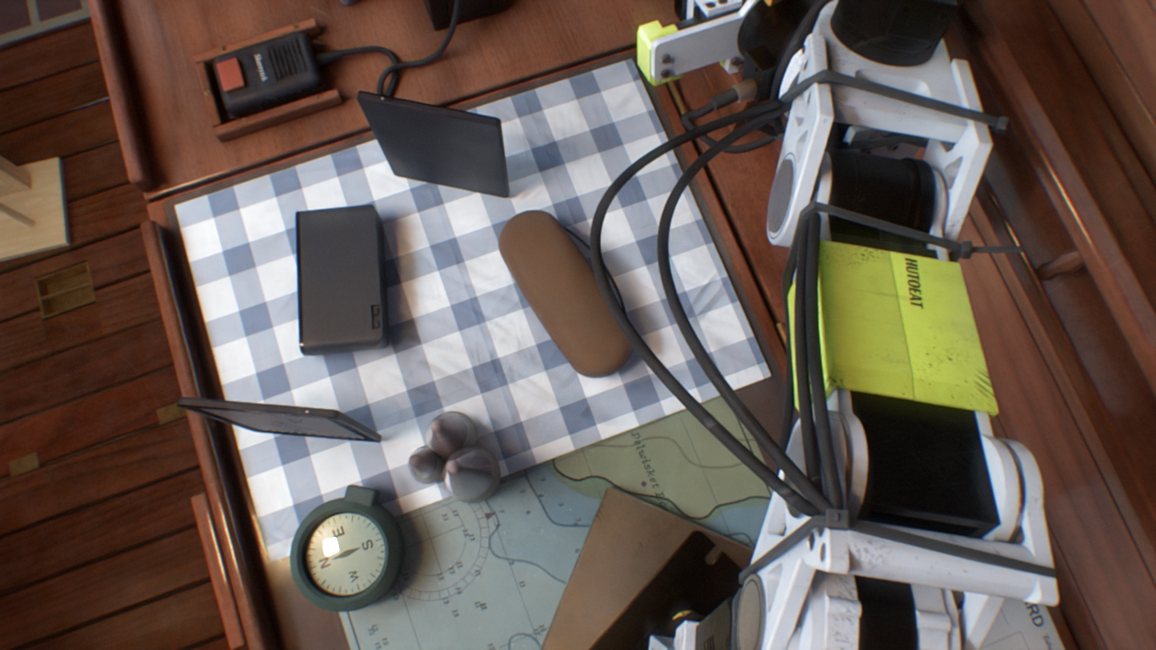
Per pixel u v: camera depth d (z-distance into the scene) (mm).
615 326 629
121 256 1570
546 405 652
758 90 432
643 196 701
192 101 717
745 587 319
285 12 742
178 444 1480
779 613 275
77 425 1483
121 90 688
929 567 241
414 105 553
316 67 701
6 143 1623
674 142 350
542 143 711
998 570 241
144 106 714
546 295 635
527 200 697
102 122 1641
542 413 651
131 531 1438
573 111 720
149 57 727
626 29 748
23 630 1388
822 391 264
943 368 289
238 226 683
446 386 654
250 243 680
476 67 733
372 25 741
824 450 251
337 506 591
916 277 318
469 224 690
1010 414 613
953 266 325
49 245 1555
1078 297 397
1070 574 604
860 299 307
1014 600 626
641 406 654
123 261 1567
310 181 696
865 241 334
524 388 655
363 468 635
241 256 677
